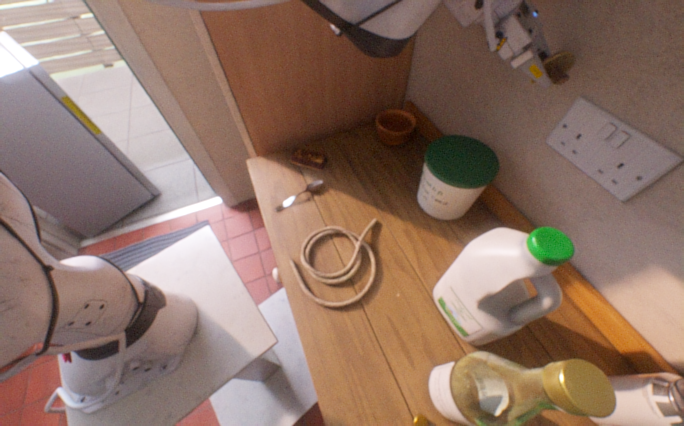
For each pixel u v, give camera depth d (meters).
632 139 0.348
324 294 0.513
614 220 0.407
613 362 0.441
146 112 2.296
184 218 1.657
